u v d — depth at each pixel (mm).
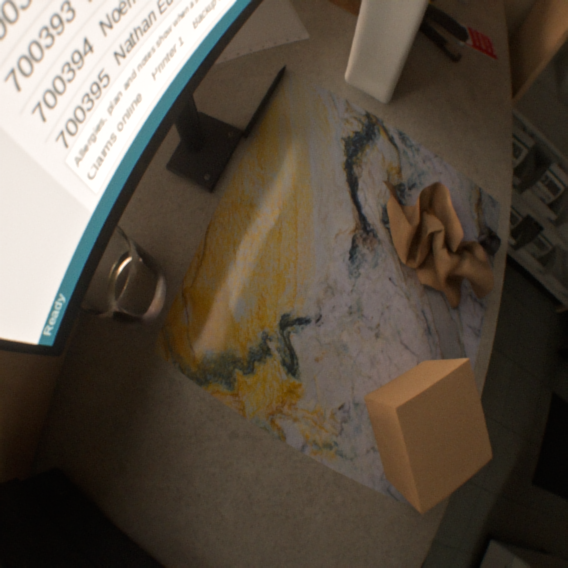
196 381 335
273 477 312
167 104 199
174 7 156
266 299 358
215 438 322
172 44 173
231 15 221
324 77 441
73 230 155
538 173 893
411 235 313
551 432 1107
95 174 157
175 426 323
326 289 362
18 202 107
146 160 205
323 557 288
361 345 347
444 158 411
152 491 304
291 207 385
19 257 118
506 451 1113
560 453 1073
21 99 89
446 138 421
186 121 339
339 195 390
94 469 305
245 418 328
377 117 423
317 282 363
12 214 106
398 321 353
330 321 353
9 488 196
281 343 347
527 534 988
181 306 355
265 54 453
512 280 1316
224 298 358
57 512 228
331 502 305
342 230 379
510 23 693
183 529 294
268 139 409
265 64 447
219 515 300
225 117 420
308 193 390
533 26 578
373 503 304
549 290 1198
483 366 340
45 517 208
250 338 348
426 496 217
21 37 75
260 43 458
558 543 943
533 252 1181
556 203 903
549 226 938
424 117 429
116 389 331
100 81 131
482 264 318
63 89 110
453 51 465
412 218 333
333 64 449
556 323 1259
